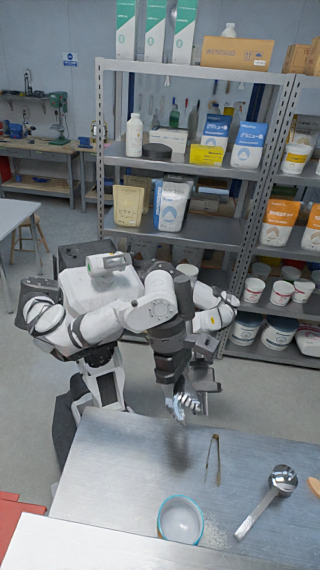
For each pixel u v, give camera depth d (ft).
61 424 5.805
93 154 13.788
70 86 14.555
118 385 4.276
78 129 15.535
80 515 2.718
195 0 4.732
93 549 1.082
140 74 13.798
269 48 4.907
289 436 6.529
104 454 3.155
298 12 12.120
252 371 7.890
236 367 7.961
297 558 2.579
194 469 3.097
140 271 3.848
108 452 3.174
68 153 14.118
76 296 3.196
